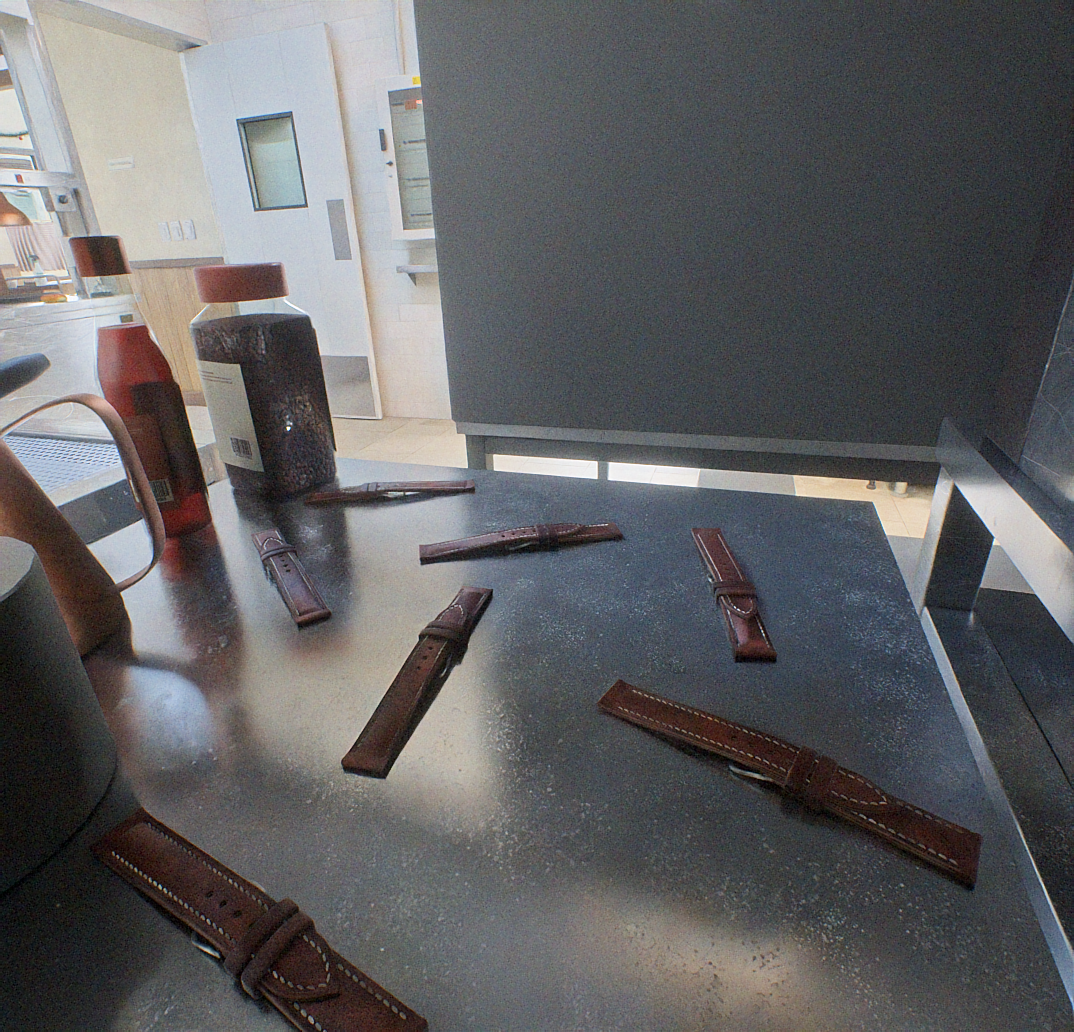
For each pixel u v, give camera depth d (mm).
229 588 402
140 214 4186
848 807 223
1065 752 391
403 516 492
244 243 3864
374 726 275
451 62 769
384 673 315
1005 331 692
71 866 224
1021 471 412
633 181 754
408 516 492
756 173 710
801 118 676
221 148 3661
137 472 332
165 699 305
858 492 2637
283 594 382
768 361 785
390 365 3991
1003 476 406
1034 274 420
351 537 462
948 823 219
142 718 294
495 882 211
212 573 422
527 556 421
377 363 4018
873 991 176
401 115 3271
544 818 233
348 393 4037
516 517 480
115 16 3012
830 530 434
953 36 611
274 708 296
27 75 2779
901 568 1622
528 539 429
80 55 3866
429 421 3982
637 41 697
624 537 440
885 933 190
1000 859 209
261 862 222
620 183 760
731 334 787
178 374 4649
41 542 327
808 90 665
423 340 3841
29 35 2693
